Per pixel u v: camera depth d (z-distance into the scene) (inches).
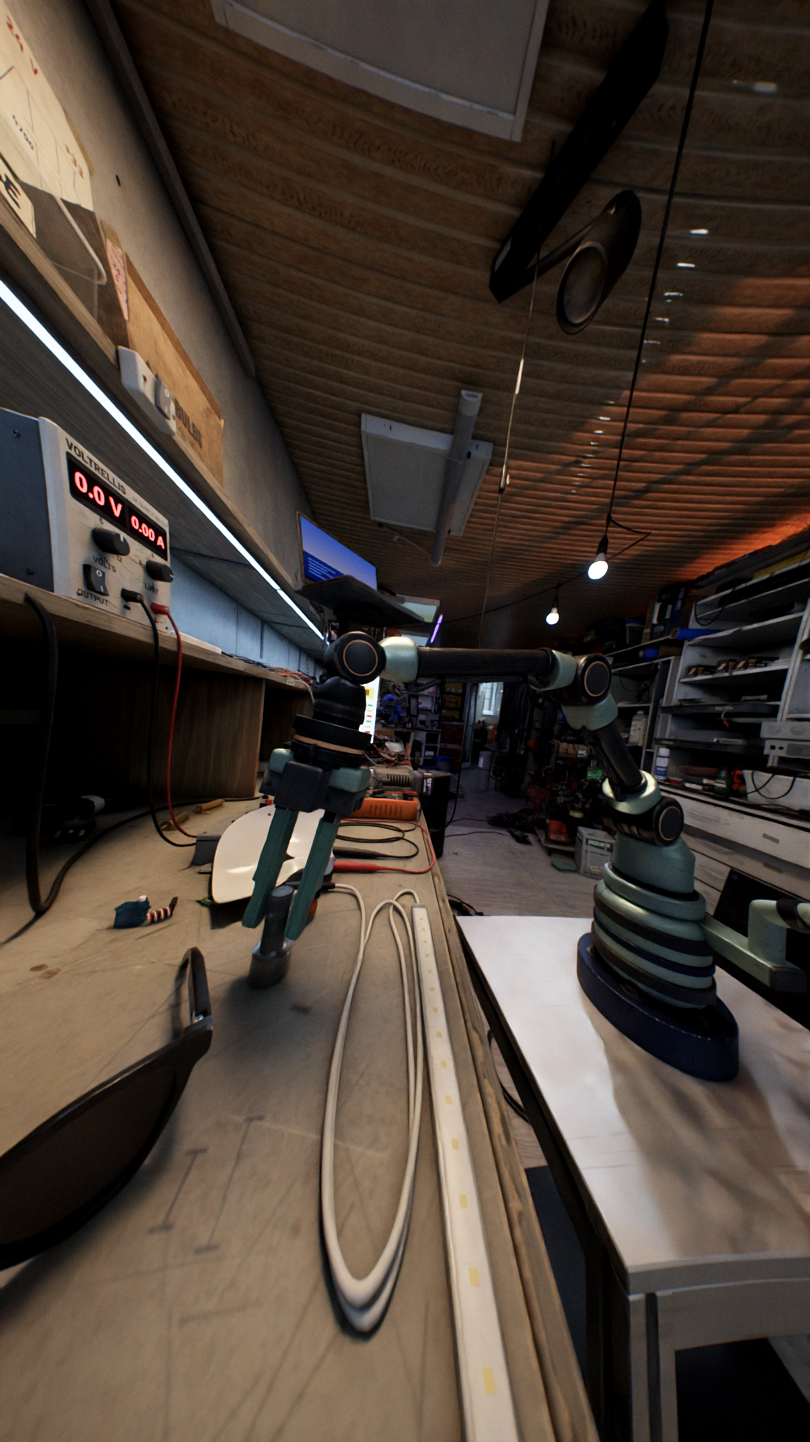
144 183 39.07
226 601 50.38
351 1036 9.86
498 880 86.86
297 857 17.28
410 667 11.85
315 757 10.38
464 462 65.00
